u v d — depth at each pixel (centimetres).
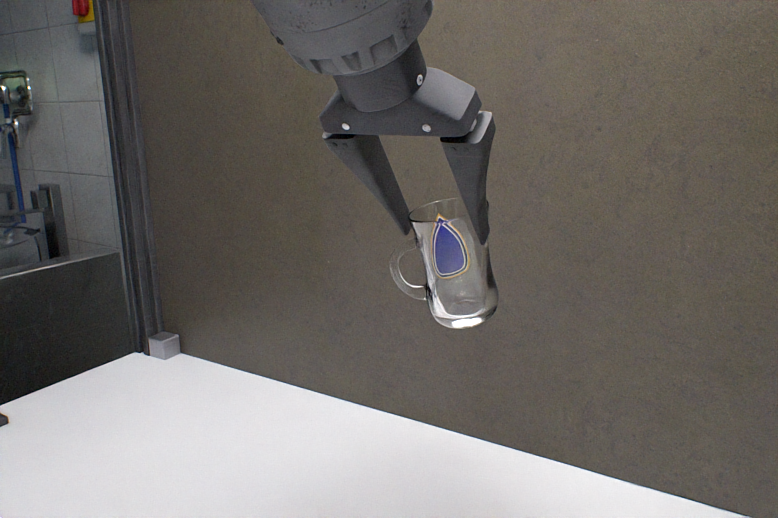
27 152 191.6
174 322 110.6
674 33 59.5
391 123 41.8
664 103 61.3
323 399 92.9
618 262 66.9
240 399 93.5
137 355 110.8
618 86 63.2
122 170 103.1
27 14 175.8
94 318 150.0
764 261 59.5
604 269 67.8
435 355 82.1
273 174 90.7
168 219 105.6
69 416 89.4
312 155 86.1
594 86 64.4
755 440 63.3
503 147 71.1
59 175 183.8
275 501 69.3
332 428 84.6
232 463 76.8
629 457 70.8
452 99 39.9
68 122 175.2
